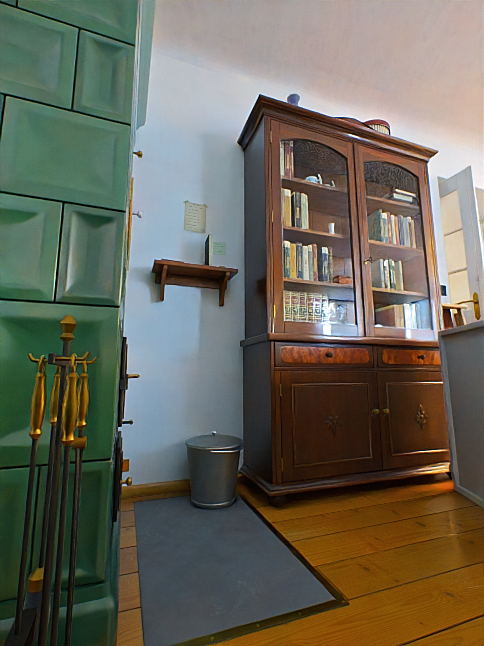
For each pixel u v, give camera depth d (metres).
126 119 0.820
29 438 0.653
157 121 1.766
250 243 1.715
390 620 0.712
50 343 0.697
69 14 0.809
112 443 0.703
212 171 1.835
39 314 0.689
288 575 0.868
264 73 2.024
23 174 0.722
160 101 1.791
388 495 1.449
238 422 1.670
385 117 2.356
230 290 1.764
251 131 1.764
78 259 0.740
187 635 0.668
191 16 1.722
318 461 1.383
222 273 1.643
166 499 1.399
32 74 0.767
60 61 0.782
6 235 0.699
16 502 0.626
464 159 2.639
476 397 1.369
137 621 0.709
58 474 0.516
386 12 1.703
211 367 1.664
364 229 1.739
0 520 0.621
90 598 0.636
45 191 0.729
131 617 0.721
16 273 0.691
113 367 0.723
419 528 1.138
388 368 1.591
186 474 1.546
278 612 0.733
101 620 0.621
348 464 1.435
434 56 1.940
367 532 1.109
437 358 1.707
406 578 0.858
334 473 1.405
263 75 2.030
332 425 1.429
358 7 1.680
